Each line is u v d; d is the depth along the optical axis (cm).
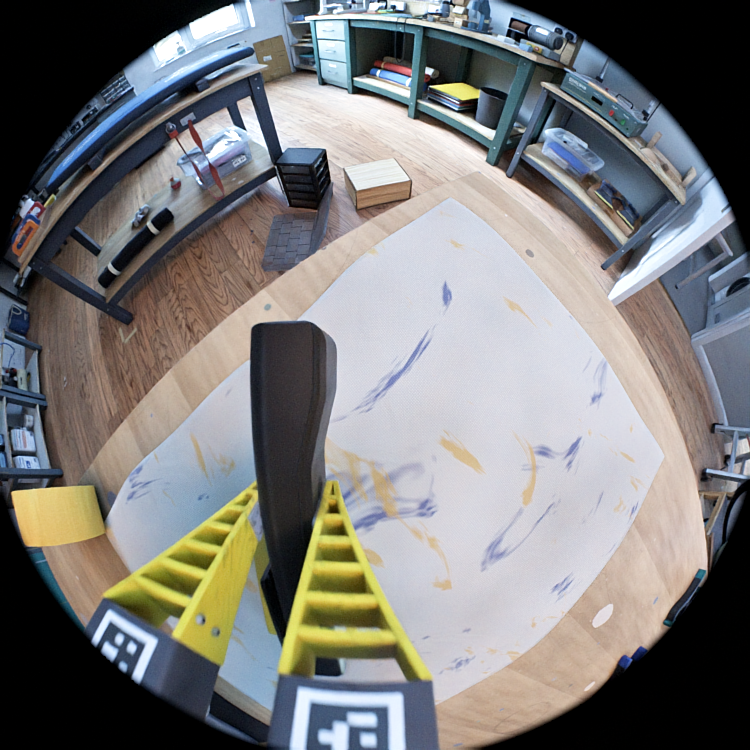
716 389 96.9
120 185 151.8
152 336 112.3
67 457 94.9
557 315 21.1
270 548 7.3
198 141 68.8
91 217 144.2
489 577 16.3
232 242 123.6
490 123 120.1
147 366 108.7
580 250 124.9
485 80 118.8
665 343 112.6
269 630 13.1
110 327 114.2
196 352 20.4
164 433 18.9
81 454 96.3
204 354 20.4
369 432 19.1
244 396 19.5
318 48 128.3
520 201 131.8
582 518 17.1
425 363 20.1
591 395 19.5
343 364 20.1
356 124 150.0
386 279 21.6
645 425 18.7
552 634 14.1
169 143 162.7
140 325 113.9
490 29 65.8
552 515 17.3
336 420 19.2
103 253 99.8
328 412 8.7
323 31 104.9
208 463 18.3
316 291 21.5
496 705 11.5
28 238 33.3
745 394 65.4
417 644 14.8
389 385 19.8
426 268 21.9
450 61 120.1
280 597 7.4
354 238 22.8
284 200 129.7
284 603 7.3
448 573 16.6
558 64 55.8
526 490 17.9
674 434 18.4
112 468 17.8
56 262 134.6
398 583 16.4
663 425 18.7
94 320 115.8
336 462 18.6
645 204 96.8
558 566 16.1
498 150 124.8
